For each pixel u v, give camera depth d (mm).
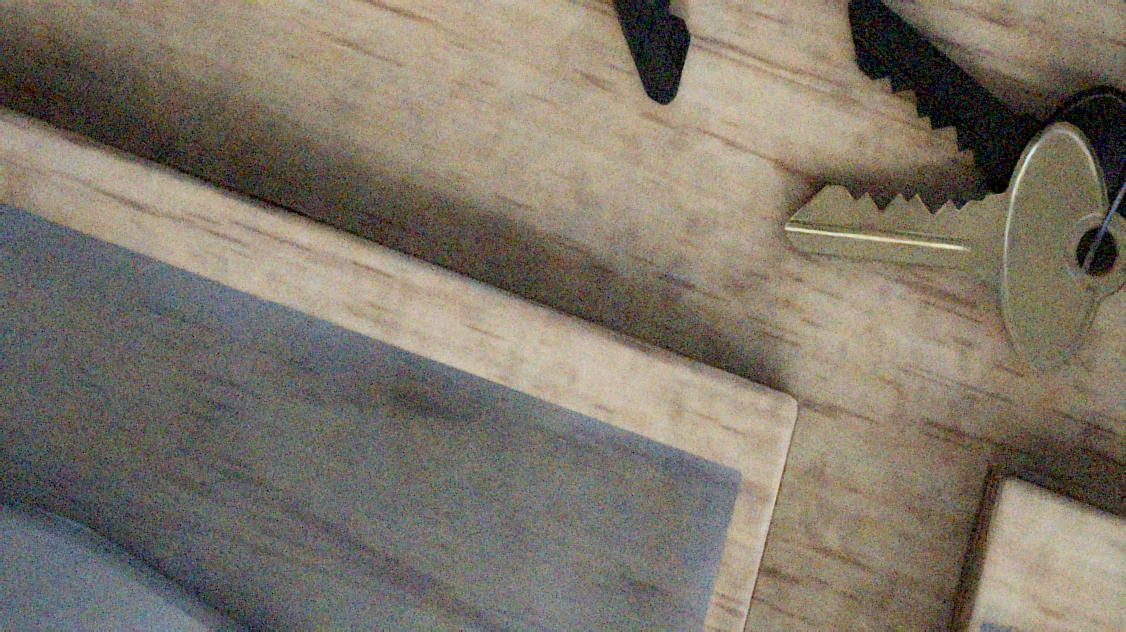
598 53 435
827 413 435
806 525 435
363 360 416
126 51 435
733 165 435
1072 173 429
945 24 435
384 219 435
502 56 435
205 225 417
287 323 416
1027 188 429
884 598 435
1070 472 435
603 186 435
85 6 435
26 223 416
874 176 435
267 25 435
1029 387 435
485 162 435
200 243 417
